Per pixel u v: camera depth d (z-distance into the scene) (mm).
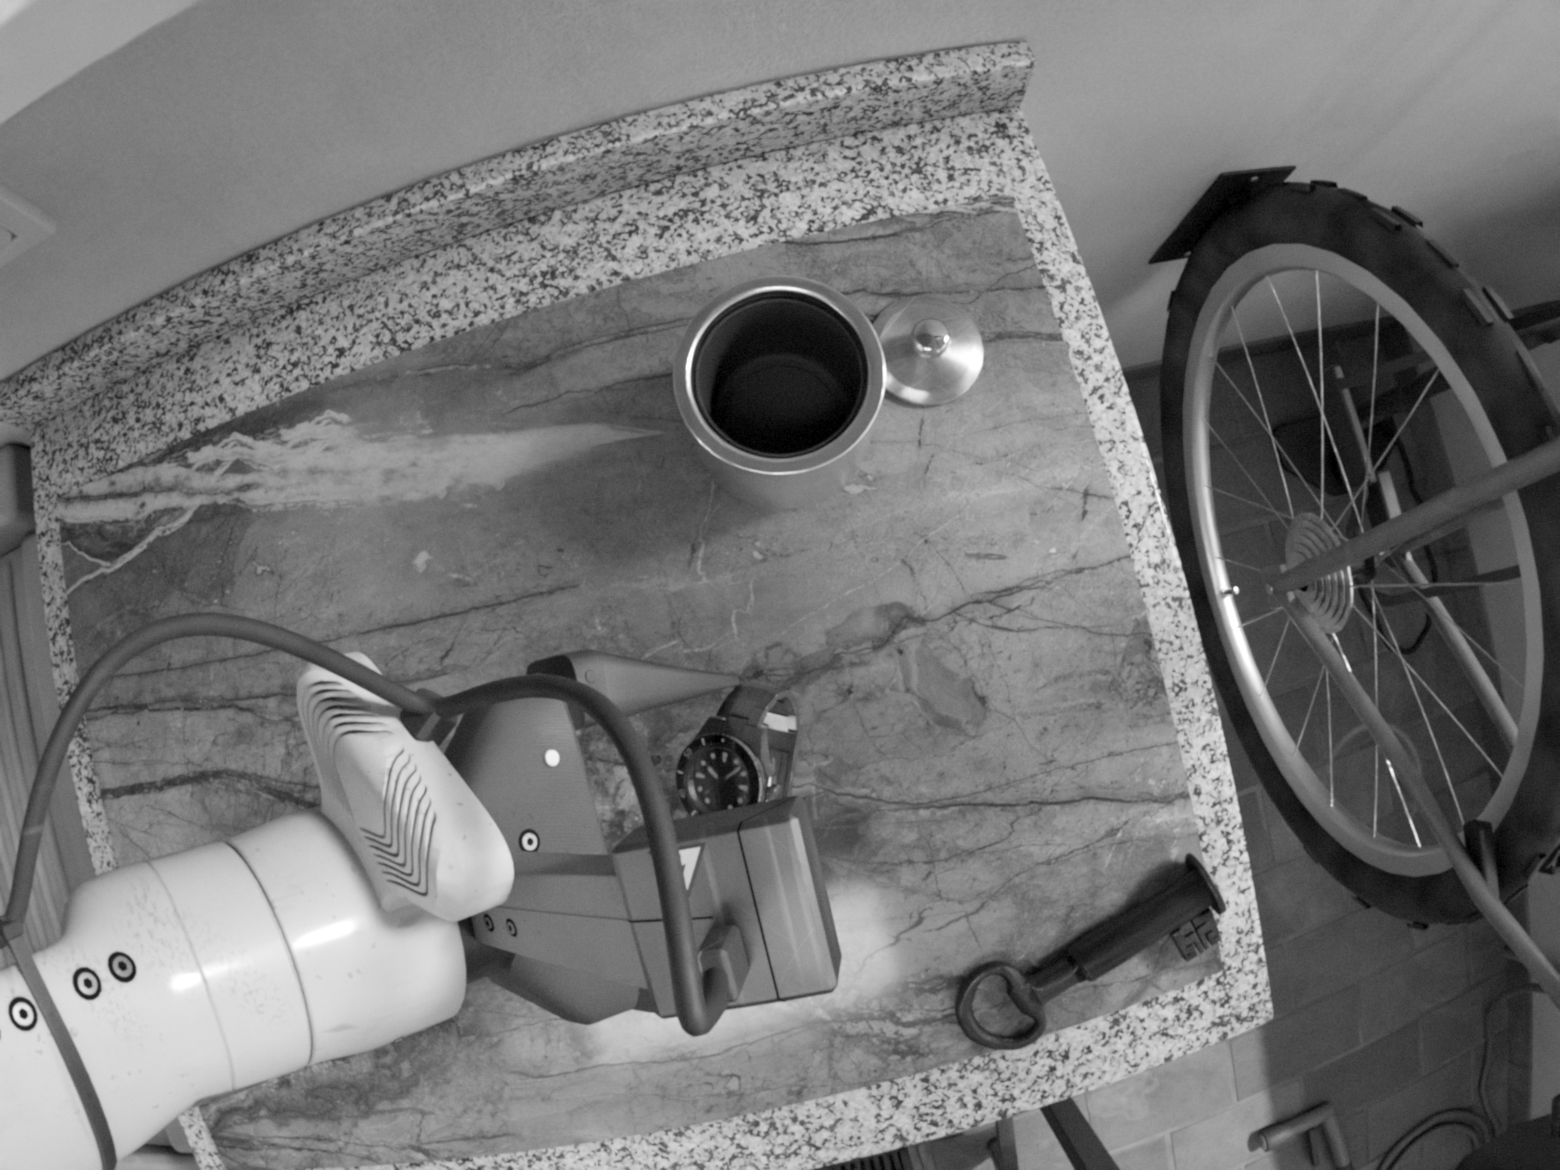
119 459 508
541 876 240
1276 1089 1349
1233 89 562
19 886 164
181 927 207
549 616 497
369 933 241
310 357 511
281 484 503
